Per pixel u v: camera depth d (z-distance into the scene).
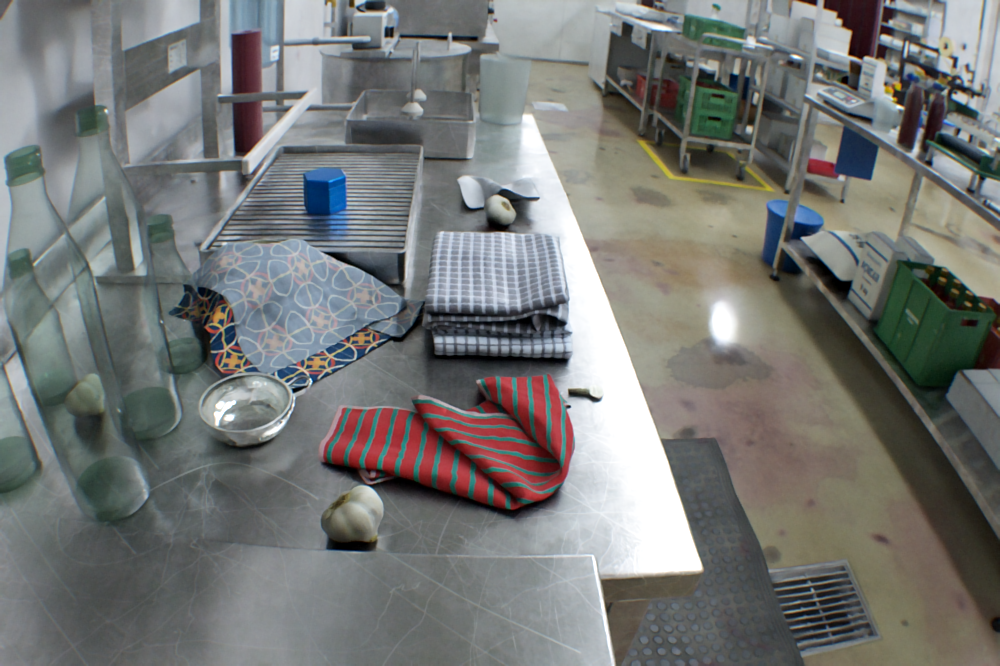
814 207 3.901
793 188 2.673
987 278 3.357
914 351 1.920
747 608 1.411
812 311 2.686
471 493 0.513
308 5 2.064
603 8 5.959
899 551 1.552
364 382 0.636
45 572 0.333
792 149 4.133
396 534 0.484
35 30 0.576
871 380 2.268
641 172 4.029
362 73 1.585
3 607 0.301
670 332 2.437
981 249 3.821
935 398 1.842
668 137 4.882
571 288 0.823
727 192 3.897
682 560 0.478
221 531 0.465
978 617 1.321
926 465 1.862
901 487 1.774
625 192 3.677
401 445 0.557
